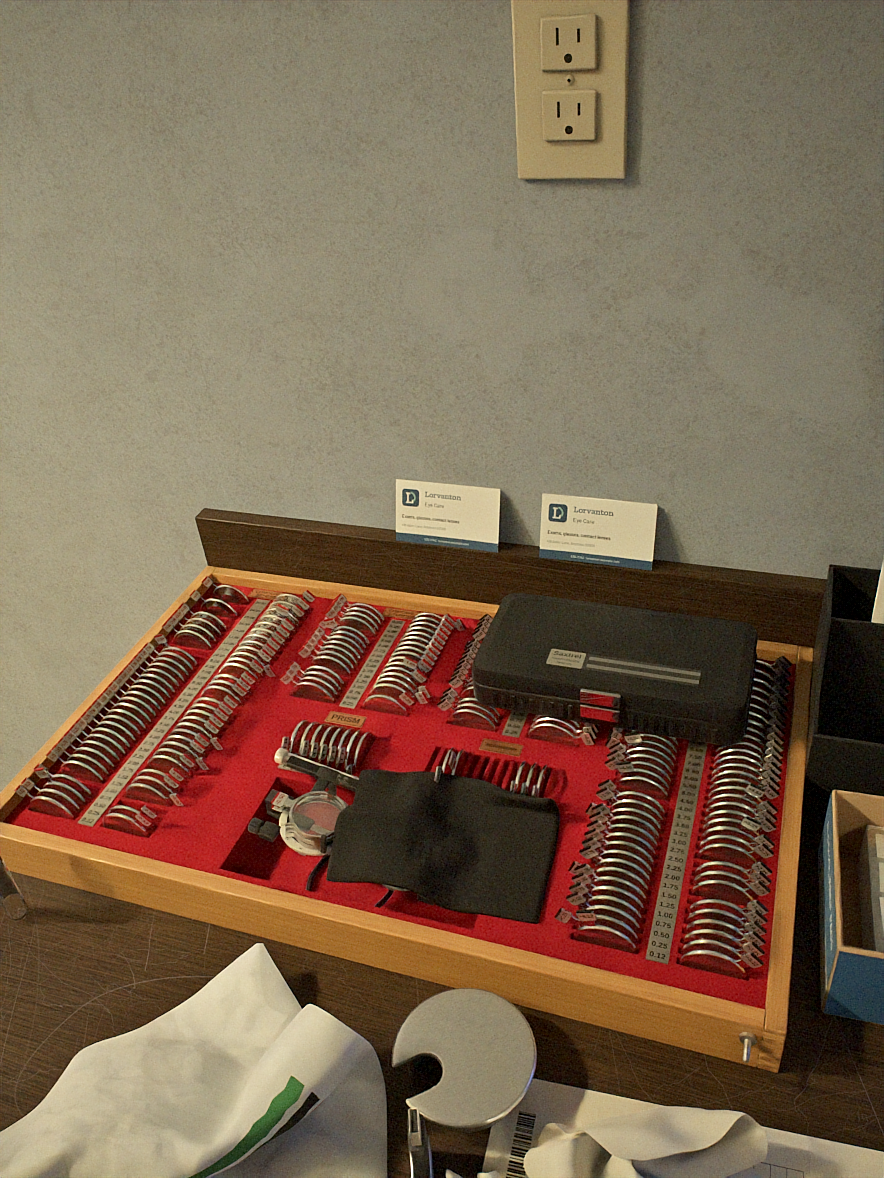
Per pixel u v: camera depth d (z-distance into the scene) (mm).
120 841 660
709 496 726
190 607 872
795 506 708
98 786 704
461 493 792
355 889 642
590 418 720
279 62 642
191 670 800
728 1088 524
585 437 730
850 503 693
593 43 570
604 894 600
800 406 664
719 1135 466
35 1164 455
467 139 632
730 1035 522
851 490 687
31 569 1032
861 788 638
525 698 694
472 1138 515
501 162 634
